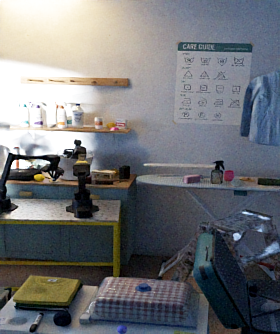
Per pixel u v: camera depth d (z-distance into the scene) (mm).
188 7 3768
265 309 2490
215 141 4028
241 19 3748
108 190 3802
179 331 2004
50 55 3991
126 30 3868
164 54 3885
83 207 3428
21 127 4008
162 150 4100
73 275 3953
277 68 3816
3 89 4114
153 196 4220
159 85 3956
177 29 3822
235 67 3848
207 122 3990
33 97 4103
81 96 4054
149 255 4363
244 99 3825
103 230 3907
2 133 4221
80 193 3472
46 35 3950
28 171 3963
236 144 4015
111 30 3881
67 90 4053
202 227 3138
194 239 3192
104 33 3894
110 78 3968
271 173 4047
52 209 3529
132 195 4010
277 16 3713
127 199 3805
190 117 3996
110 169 4198
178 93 3954
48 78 4026
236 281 2690
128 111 4043
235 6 3728
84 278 3905
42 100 4101
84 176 3252
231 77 3872
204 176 3908
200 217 4223
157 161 4131
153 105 4005
